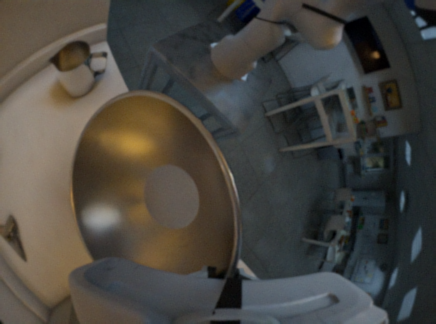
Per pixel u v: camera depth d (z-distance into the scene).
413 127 1.131
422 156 1.063
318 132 2.825
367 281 2.017
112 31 0.913
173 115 0.165
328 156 2.965
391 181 3.523
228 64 0.433
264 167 1.924
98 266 0.065
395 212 2.921
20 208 0.127
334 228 2.082
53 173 0.202
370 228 3.388
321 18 0.188
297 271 2.459
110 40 0.918
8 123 0.107
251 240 1.704
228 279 0.093
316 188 2.986
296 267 2.420
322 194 3.243
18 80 0.101
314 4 0.173
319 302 0.053
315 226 2.946
